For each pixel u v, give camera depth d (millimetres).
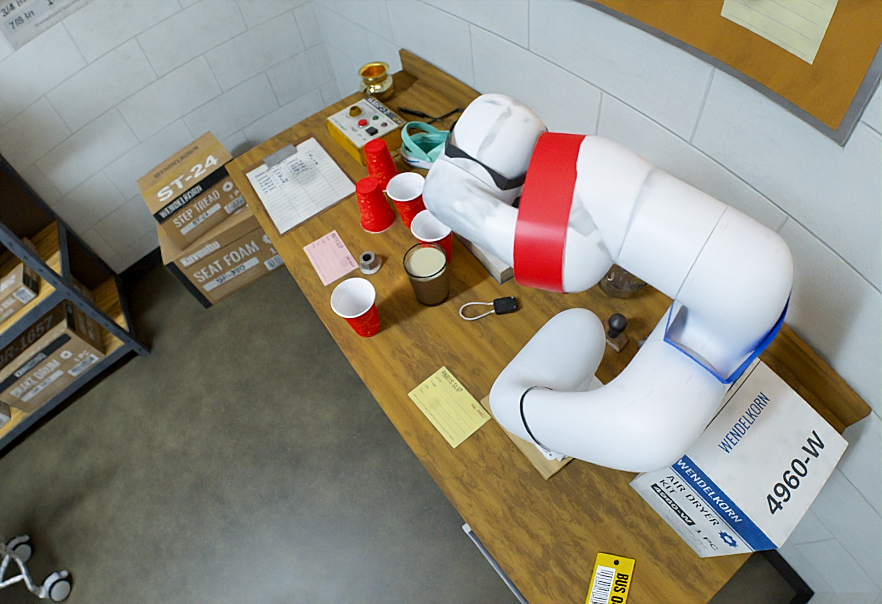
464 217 359
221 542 1409
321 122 1283
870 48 354
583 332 516
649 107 737
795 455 447
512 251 342
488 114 354
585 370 514
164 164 1651
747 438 470
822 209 547
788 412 475
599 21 706
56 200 1588
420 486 1449
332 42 1812
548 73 904
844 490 742
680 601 572
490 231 347
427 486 1446
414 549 1343
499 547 662
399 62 1435
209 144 1665
